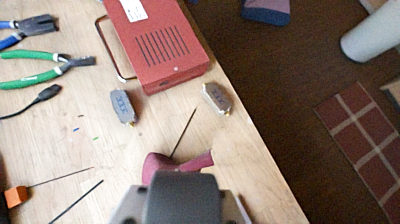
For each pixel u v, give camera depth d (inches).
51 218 11.10
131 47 12.41
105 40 13.46
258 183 13.67
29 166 11.65
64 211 11.17
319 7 70.41
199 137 13.92
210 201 2.96
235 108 15.06
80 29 14.80
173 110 14.18
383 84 64.77
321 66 62.49
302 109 56.52
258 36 61.67
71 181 11.79
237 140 14.33
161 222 2.70
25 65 13.33
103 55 14.50
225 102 14.02
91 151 12.46
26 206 11.06
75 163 12.11
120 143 12.90
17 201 10.67
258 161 14.14
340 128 56.57
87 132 12.75
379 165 55.16
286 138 52.94
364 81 63.72
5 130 11.99
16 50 12.93
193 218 2.78
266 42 61.51
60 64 13.76
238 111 15.03
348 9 72.80
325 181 51.22
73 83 13.53
